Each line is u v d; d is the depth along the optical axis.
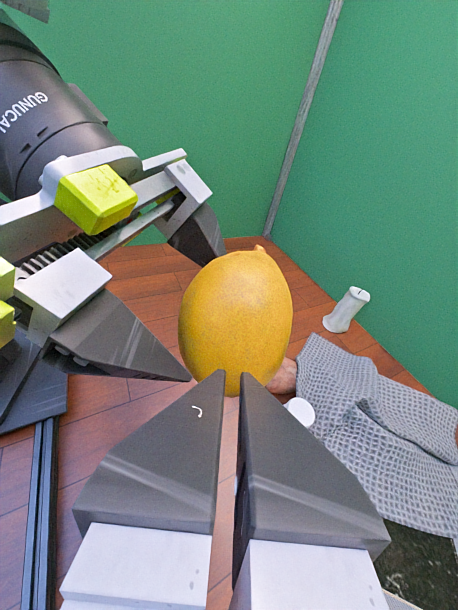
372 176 0.459
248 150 0.580
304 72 0.510
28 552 0.205
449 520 0.289
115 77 0.388
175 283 0.543
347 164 0.500
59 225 0.090
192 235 0.151
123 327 0.086
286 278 0.646
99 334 0.077
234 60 0.441
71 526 0.234
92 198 0.073
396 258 0.451
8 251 0.076
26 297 0.060
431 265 0.401
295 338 0.485
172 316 0.467
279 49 0.460
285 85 0.512
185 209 0.139
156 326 0.441
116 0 0.332
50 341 0.069
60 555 0.219
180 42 0.392
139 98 0.420
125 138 0.453
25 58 0.075
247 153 0.584
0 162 0.076
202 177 0.576
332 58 0.479
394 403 0.379
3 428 0.263
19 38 0.075
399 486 0.302
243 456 0.058
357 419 0.324
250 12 0.403
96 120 0.089
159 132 0.470
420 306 0.430
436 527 0.282
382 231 0.464
